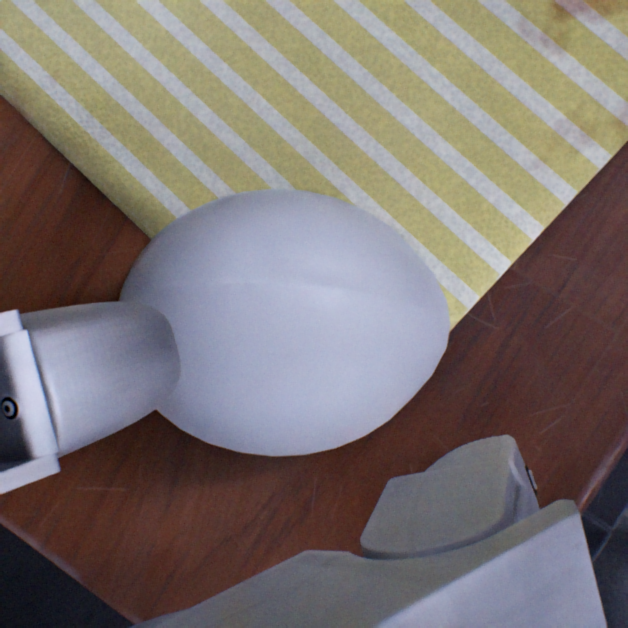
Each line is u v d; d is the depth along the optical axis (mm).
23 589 634
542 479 273
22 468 163
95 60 301
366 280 227
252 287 223
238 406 229
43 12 304
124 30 299
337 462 284
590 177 270
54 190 305
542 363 274
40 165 306
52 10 304
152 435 296
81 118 301
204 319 225
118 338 176
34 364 166
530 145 274
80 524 299
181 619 93
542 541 93
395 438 281
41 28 304
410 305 232
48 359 166
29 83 305
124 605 296
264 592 95
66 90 302
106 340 174
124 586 296
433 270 278
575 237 273
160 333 185
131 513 296
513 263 276
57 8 304
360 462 283
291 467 287
